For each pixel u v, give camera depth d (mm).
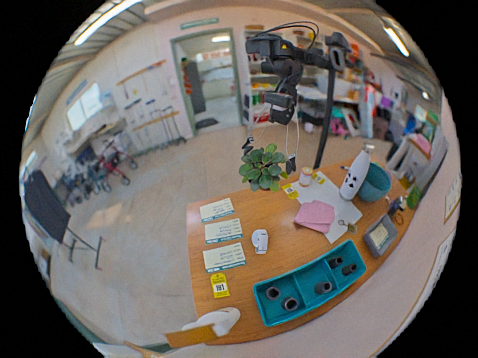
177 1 564
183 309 711
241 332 212
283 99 228
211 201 557
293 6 910
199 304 279
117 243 1131
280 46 195
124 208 1539
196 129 3079
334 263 284
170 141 2714
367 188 375
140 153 2643
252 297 291
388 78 2217
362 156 334
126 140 2328
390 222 300
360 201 447
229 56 4748
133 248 1106
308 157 1873
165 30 1167
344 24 907
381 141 2107
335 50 316
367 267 259
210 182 1725
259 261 369
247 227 458
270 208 502
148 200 1611
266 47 215
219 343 184
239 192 575
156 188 1765
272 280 284
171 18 1006
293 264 345
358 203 443
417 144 479
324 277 289
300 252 368
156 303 714
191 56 4330
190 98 3804
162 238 1207
